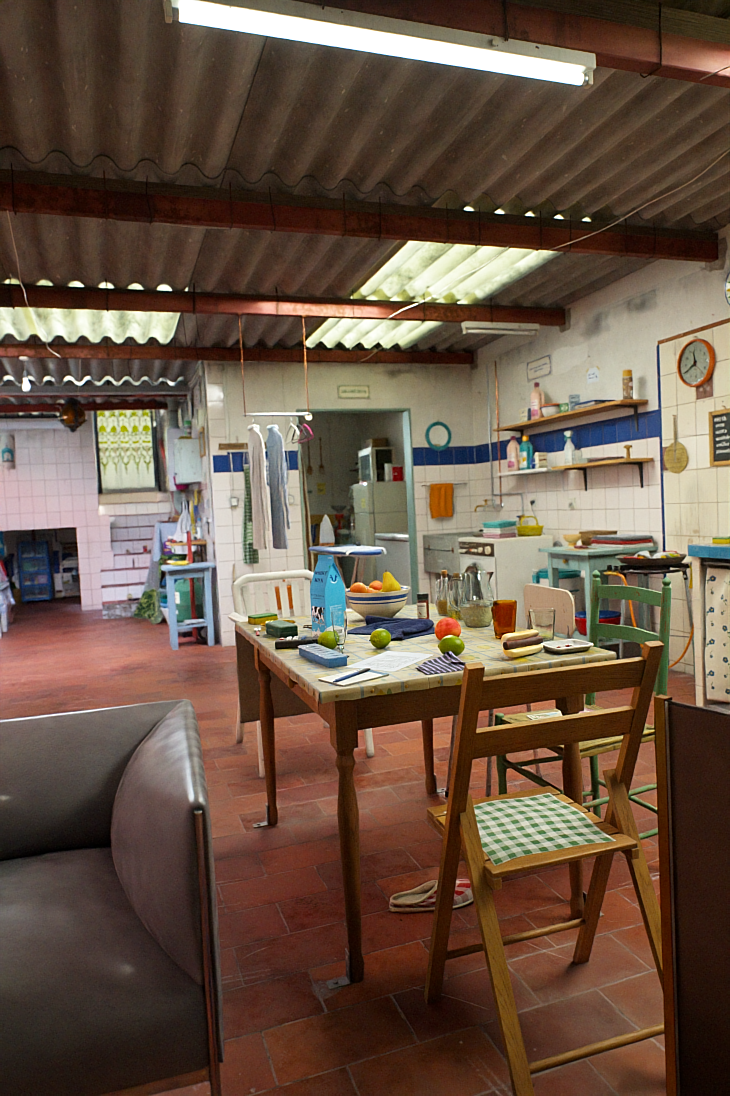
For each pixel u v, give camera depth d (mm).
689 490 4593
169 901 1169
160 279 4660
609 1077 1494
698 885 1304
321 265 4592
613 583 5353
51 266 4208
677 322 4596
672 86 2771
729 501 4304
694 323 4466
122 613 8751
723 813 1254
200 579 7797
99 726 1673
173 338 6138
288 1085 1515
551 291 5393
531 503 6243
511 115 2890
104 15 2274
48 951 1189
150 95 2710
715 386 4346
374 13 1969
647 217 3990
